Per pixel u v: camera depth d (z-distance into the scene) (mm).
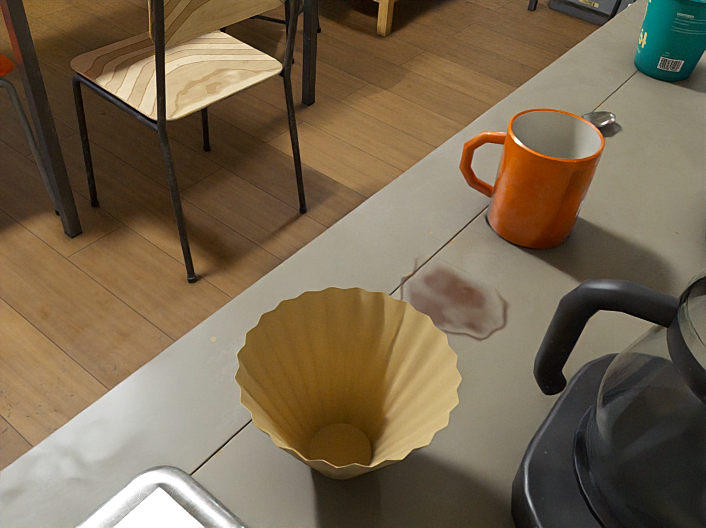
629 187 693
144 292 1772
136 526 406
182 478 428
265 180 2150
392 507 428
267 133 2341
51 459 436
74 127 2289
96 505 416
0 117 2302
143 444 448
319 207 2071
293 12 1646
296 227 1998
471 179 627
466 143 608
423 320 428
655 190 692
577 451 417
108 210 1996
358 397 461
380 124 2430
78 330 1668
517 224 602
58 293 1750
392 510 426
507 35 3026
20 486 421
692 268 610
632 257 615
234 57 1787
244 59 1782
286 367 436
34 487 422
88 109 2374
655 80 865
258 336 414
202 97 1631
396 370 444
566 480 407
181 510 415
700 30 811
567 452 421
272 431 388
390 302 437
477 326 542
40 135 1685
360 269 581
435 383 413
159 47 1391
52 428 1470
